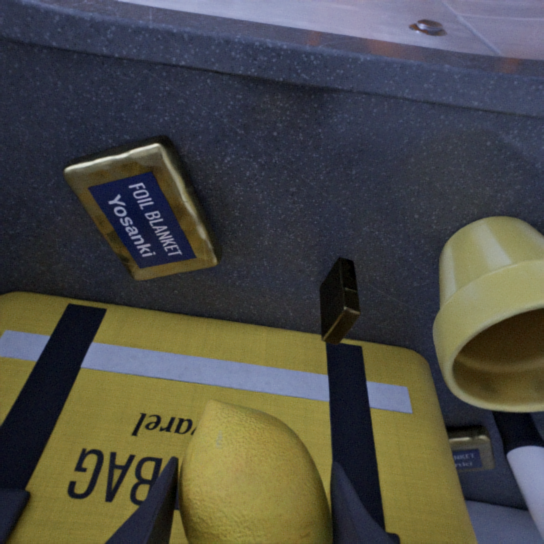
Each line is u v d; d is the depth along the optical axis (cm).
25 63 24.3
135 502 26.0
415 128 25.4
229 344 35.7
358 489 28.5
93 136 27.0
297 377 34.2
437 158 26.6
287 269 33.5
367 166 27.2
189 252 30.2
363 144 26.3
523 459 31.7
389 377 35.7
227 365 34.0
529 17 39.0
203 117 25.8
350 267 31.6
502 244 26.0
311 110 25.1
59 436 28.2
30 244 33.4
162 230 29.0
